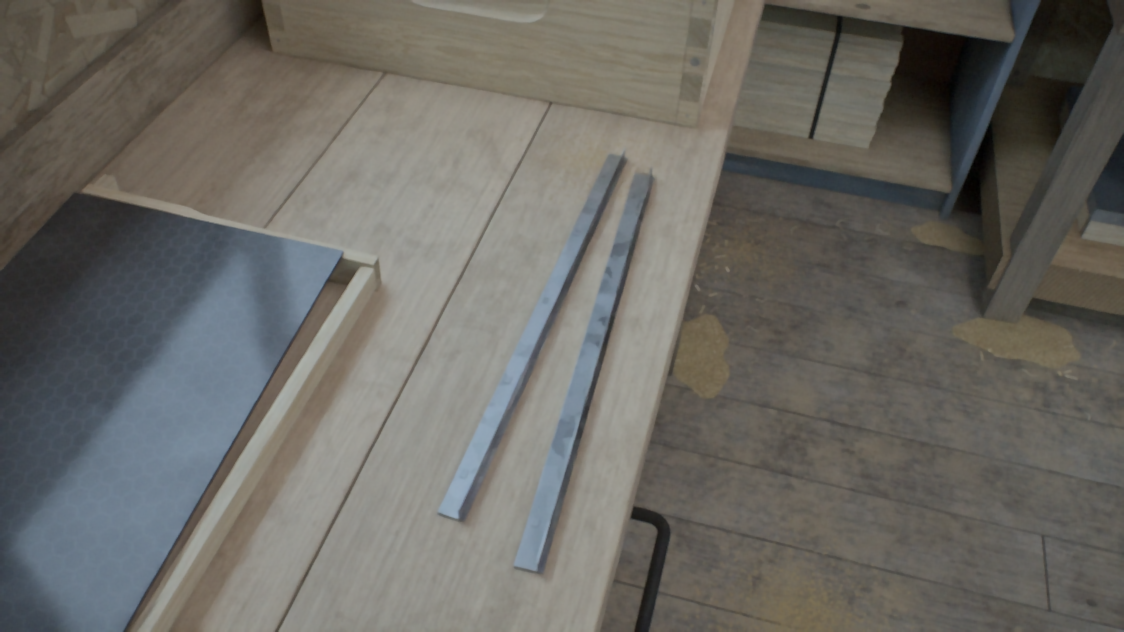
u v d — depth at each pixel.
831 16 1.996
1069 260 1.765
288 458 0.561
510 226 0.716
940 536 1.520
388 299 0.657
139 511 0.496
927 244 2.032
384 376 0.608
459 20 0.804
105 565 0.473
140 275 0.614
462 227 0.714
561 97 0.831
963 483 1.595
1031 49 2.130
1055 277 1.773
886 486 1.587
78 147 0.723
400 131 0.800
